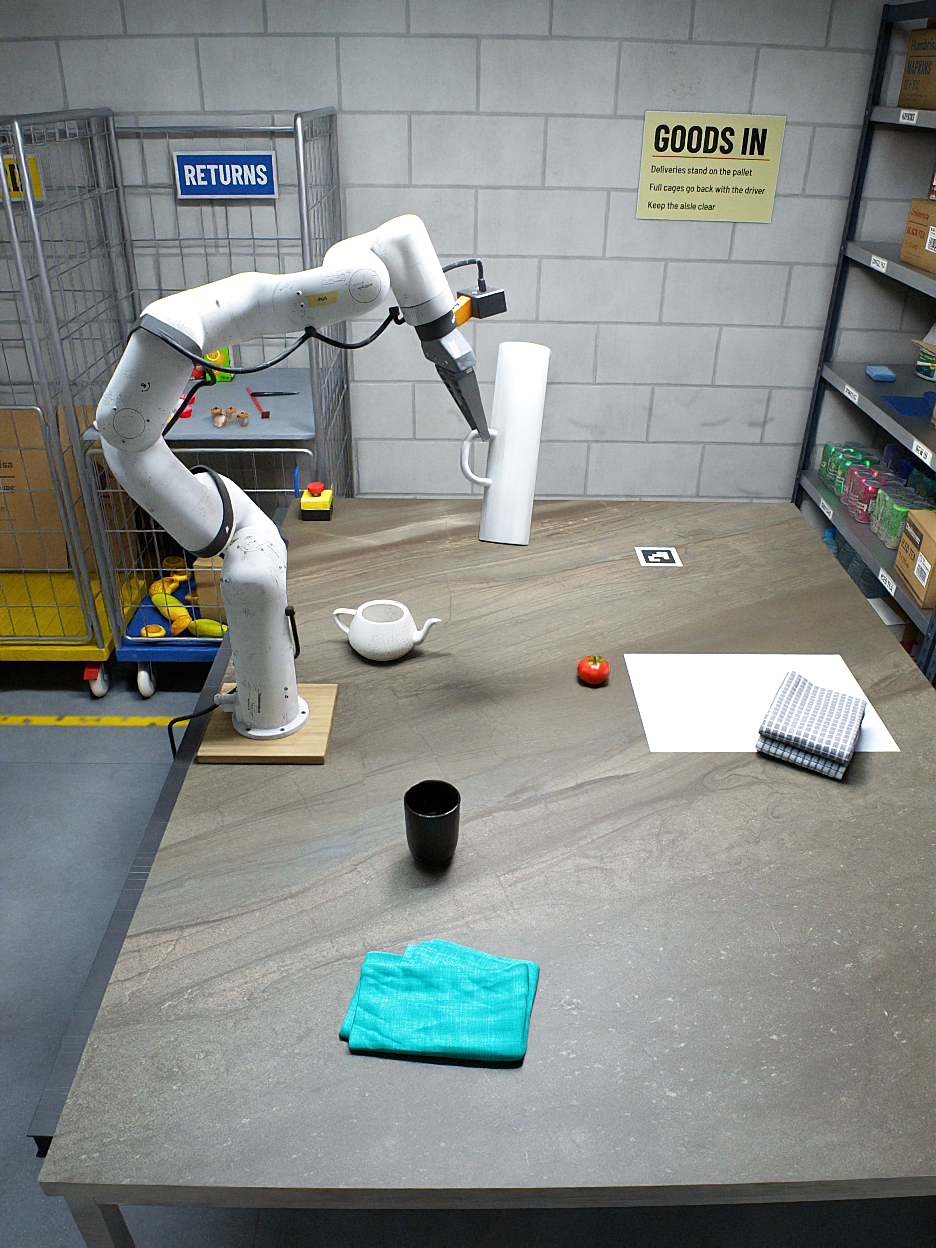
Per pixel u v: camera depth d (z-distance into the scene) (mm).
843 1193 949
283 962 1142
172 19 2498
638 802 1405
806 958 1156
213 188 2692
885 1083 1007
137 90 2589
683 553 2136
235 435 2436
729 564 2092
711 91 2618
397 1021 1049
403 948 1164
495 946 1169
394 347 2996
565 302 2930
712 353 3021
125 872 2253
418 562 2076
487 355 3015
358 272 1176
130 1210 1566
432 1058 1032
